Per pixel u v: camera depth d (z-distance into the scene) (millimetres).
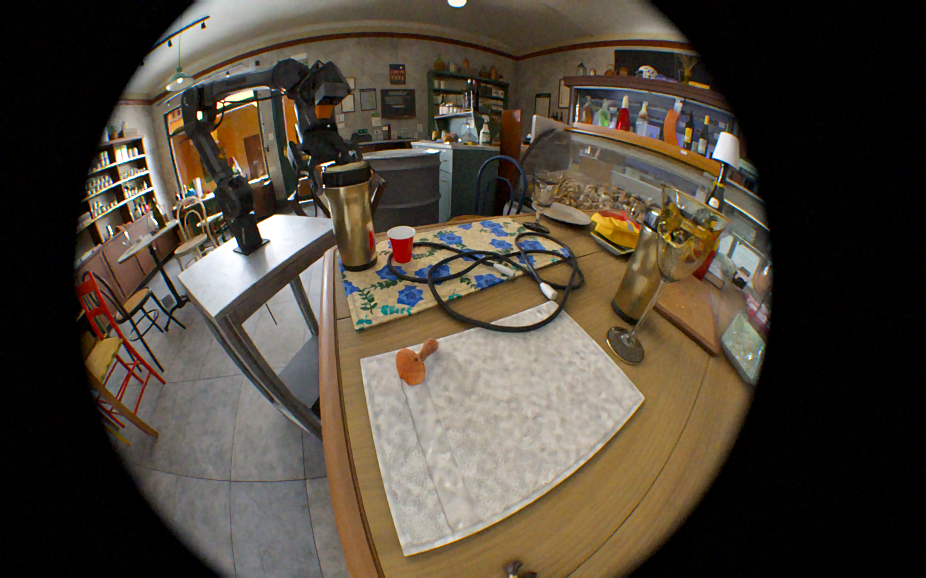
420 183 1318
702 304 251
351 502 122
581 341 242
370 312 300
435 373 224
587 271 381
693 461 76
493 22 2368
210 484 448
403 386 212
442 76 3316
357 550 90
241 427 720
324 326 284
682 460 85
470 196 1823
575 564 60
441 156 1760
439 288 341
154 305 1357
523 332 264
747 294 227
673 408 137
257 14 1255
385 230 1451
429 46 2933
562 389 194
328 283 363
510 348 245
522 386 204
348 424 180
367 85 3088
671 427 121
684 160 625
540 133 1541
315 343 882
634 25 946
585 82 1911
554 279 362
